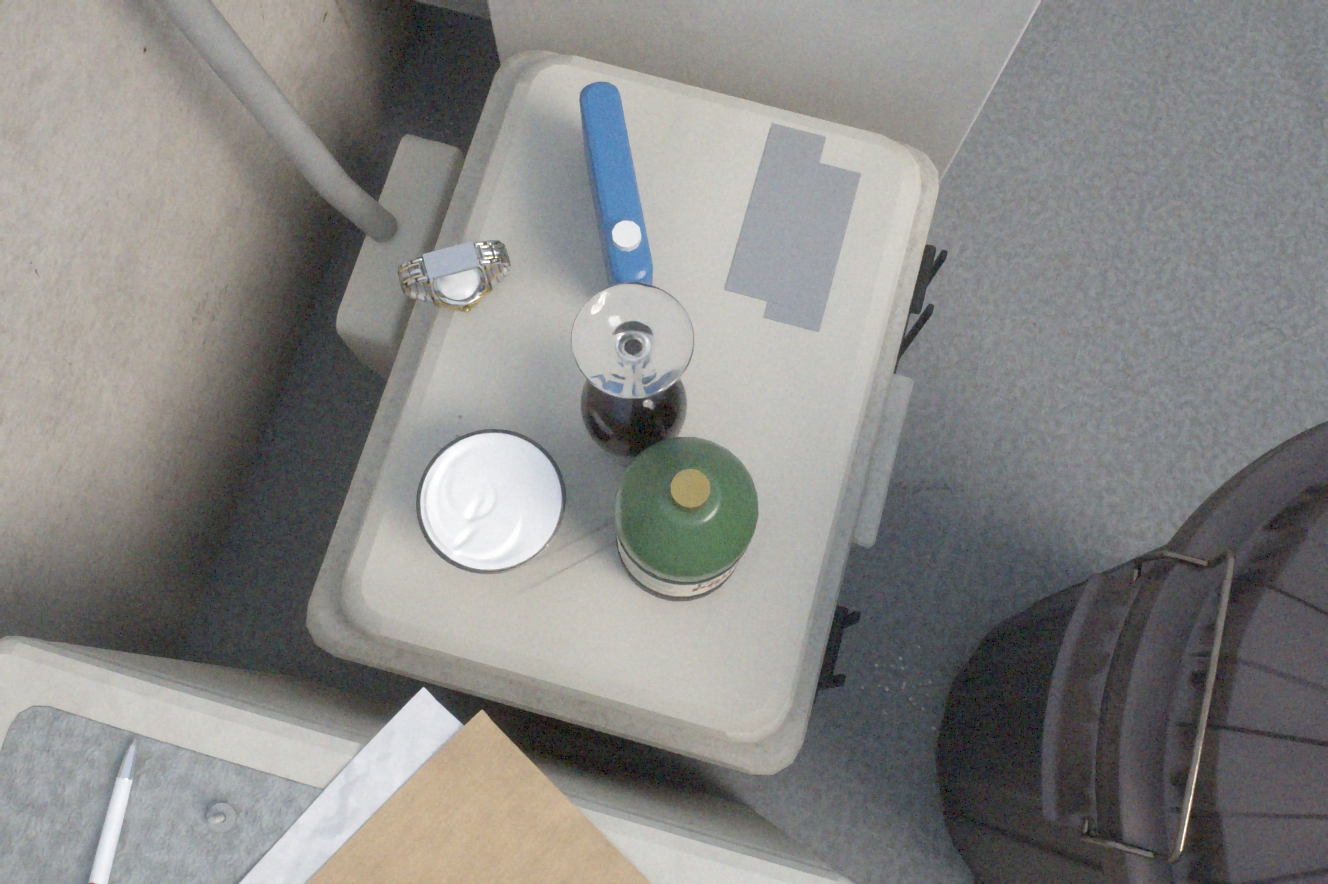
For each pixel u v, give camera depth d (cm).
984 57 99.0
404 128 149.8
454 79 151.6
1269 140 151.7
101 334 98.4
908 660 135.0
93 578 108.4
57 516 99.3
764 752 91.9
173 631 129.6
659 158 99.0
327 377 141.8
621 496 76.0
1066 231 148.1
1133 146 151.1
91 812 70.6
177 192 104.4
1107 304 145.8
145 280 103.1
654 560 75.2
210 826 70.0
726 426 93.5
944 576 137.4
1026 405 142.5
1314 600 65.8
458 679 93.0
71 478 99.9
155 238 102.8
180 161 103.4
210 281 115.4
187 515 125.0
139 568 117.3
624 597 90.1
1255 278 147.1
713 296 96.1
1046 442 141.5
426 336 99.6
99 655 78.7
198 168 106.9
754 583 90.5
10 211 81.8
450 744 72.2
